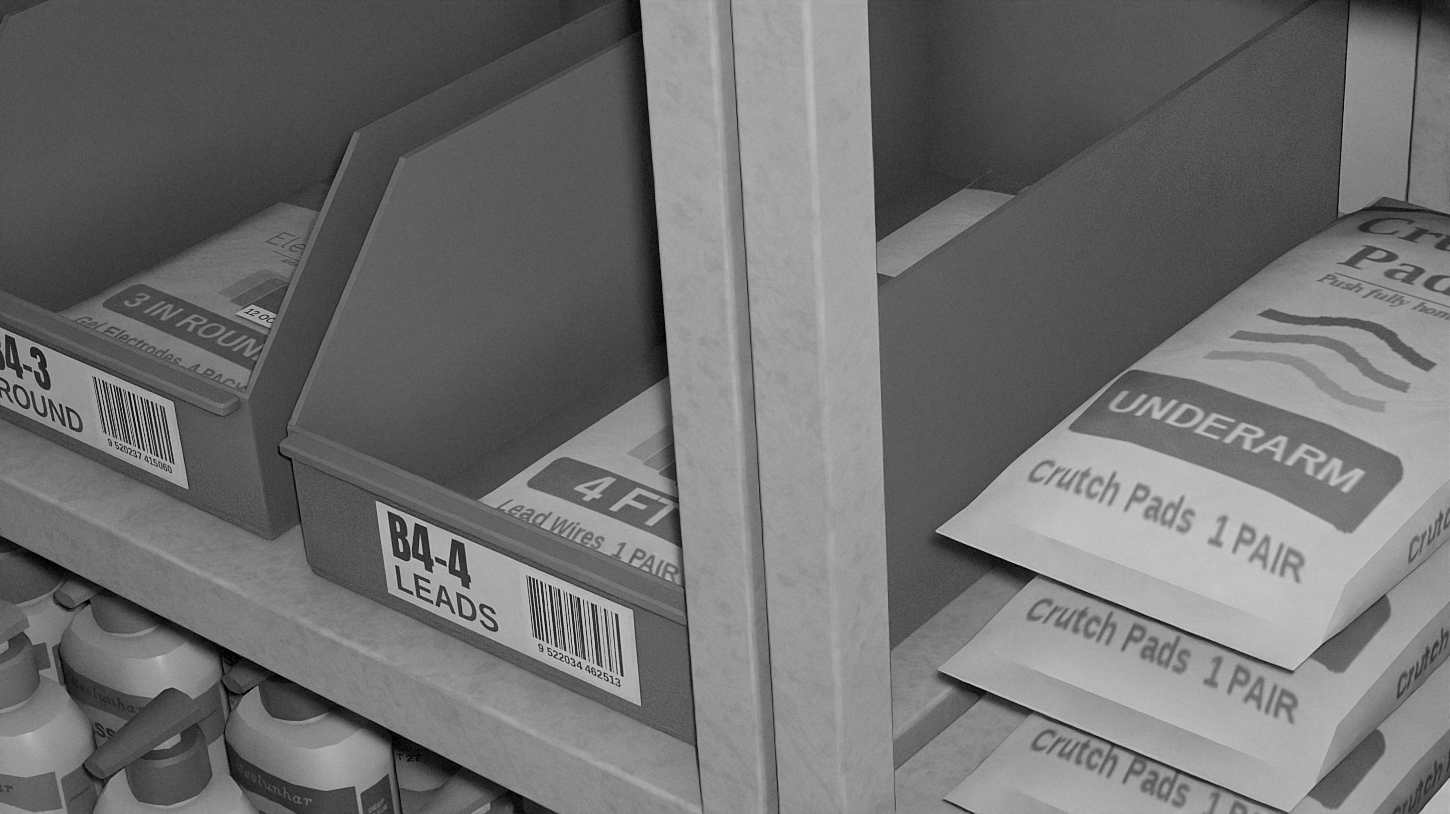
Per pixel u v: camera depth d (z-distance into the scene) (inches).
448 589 37.01
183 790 45.80
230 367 41.76
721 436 30.85
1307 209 42.39
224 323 42.82
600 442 39.08
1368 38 45.87
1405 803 32.13
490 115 39.02
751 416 30.73
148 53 45.16
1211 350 32.18
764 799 33.18
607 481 38.19
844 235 28.98
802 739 32.18
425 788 56.21
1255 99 40.11
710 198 29.37
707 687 32.88
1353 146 46.94
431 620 37.62
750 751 32.88
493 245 39.83
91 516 40.51
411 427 39.59
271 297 43.42
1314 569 29.23
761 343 29.81
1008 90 46.17
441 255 39.06
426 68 50.13
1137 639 31.18
